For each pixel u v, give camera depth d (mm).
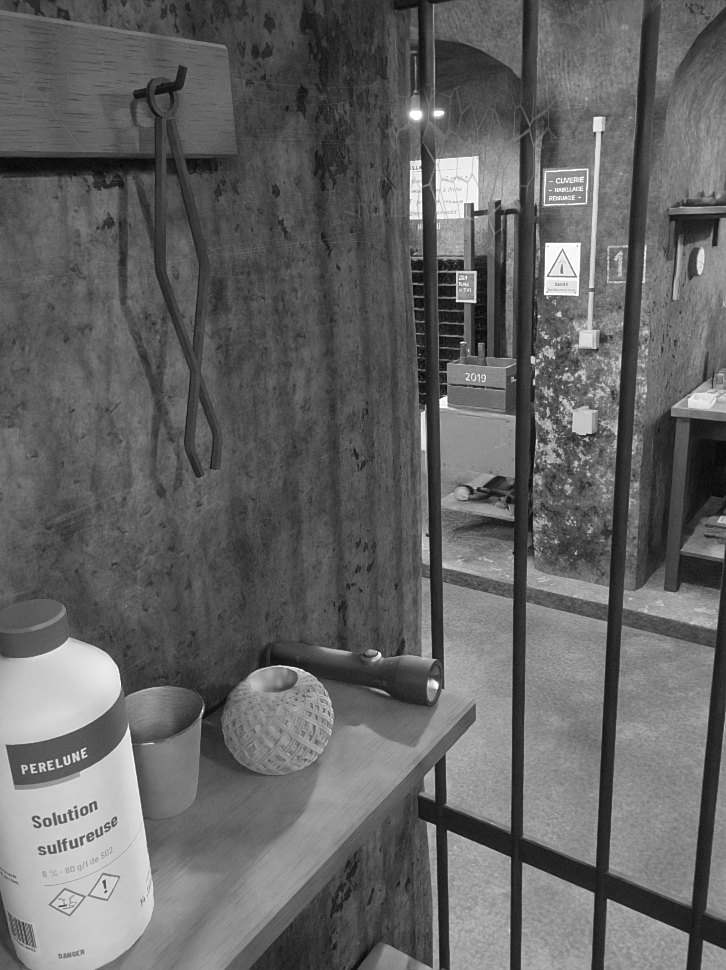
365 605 1011
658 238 3347
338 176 843
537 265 6795
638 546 3780
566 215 3506
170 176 675
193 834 640
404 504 1052
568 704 3180
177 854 622
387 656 1076
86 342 634
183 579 755
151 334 682
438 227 7190
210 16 686
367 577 1004
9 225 572
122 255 648
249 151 741
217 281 733
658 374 3616
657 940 2193
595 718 3091
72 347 625
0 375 584
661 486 3912
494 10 3198
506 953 2174
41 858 498
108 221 634
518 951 1166
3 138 524
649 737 2974
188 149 643
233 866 608
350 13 824
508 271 6947
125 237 648
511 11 3172
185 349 631
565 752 2916
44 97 542
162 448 710
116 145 591
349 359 904
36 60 534
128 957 541
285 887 588
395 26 891
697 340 4038
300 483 872
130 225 650
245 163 740
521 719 1048
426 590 4127
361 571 992
